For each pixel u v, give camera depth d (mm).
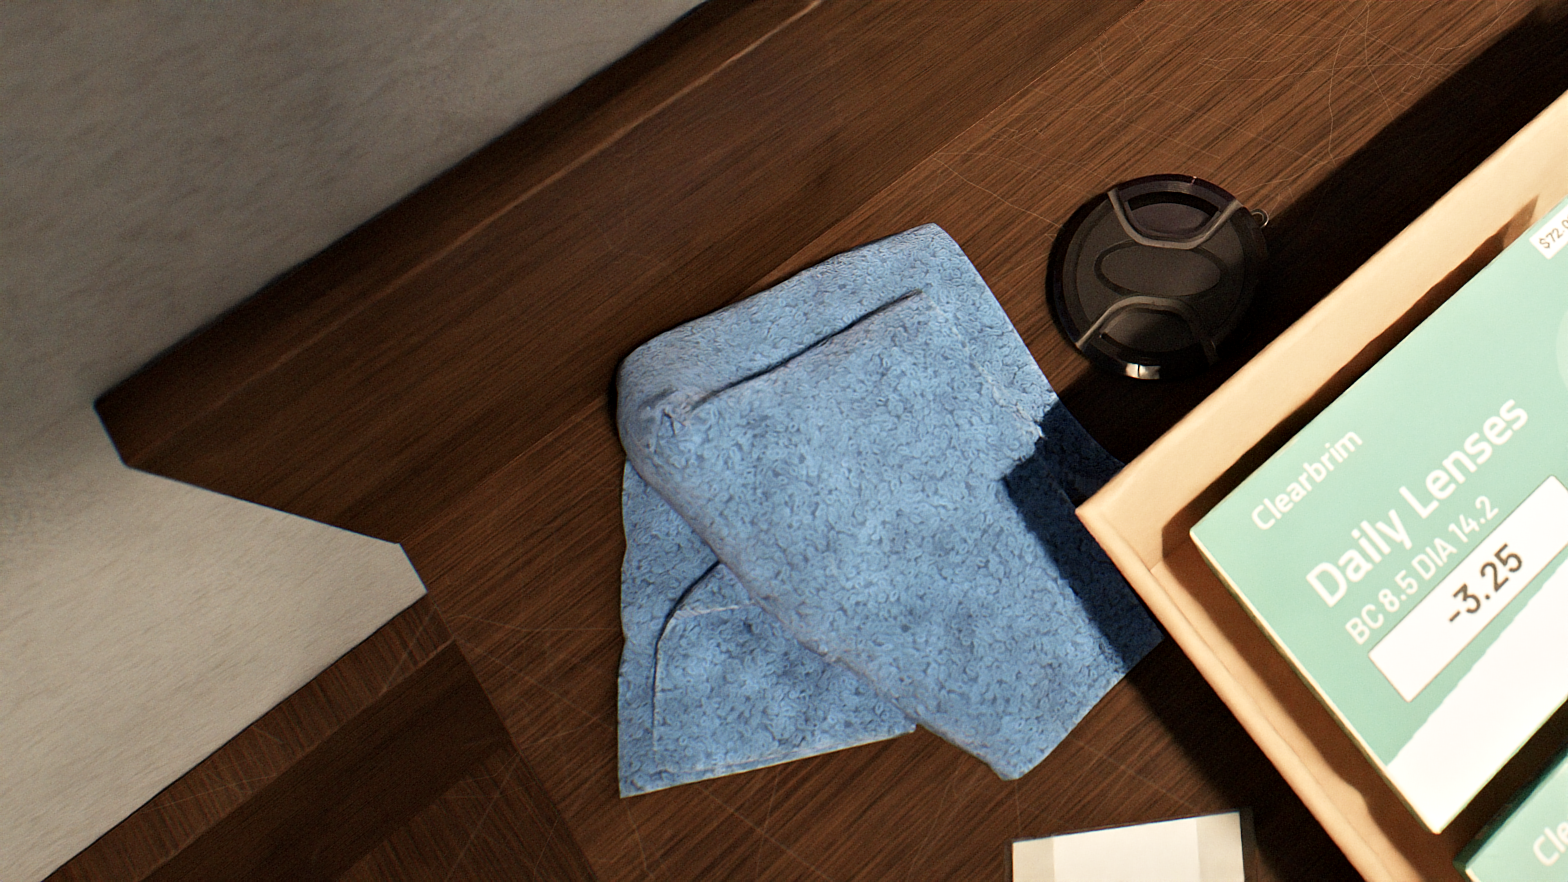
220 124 285
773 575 351
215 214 299
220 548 370
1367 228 438
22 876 406
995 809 364
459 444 376
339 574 414
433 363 347
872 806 363
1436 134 453
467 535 390
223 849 431
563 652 377
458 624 380
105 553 343
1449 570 344
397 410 349
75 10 249
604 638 379
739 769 359
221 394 308
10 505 313
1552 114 358
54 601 342
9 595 331
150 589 362
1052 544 371
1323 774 366
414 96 314
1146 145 448
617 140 338
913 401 373
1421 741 327
